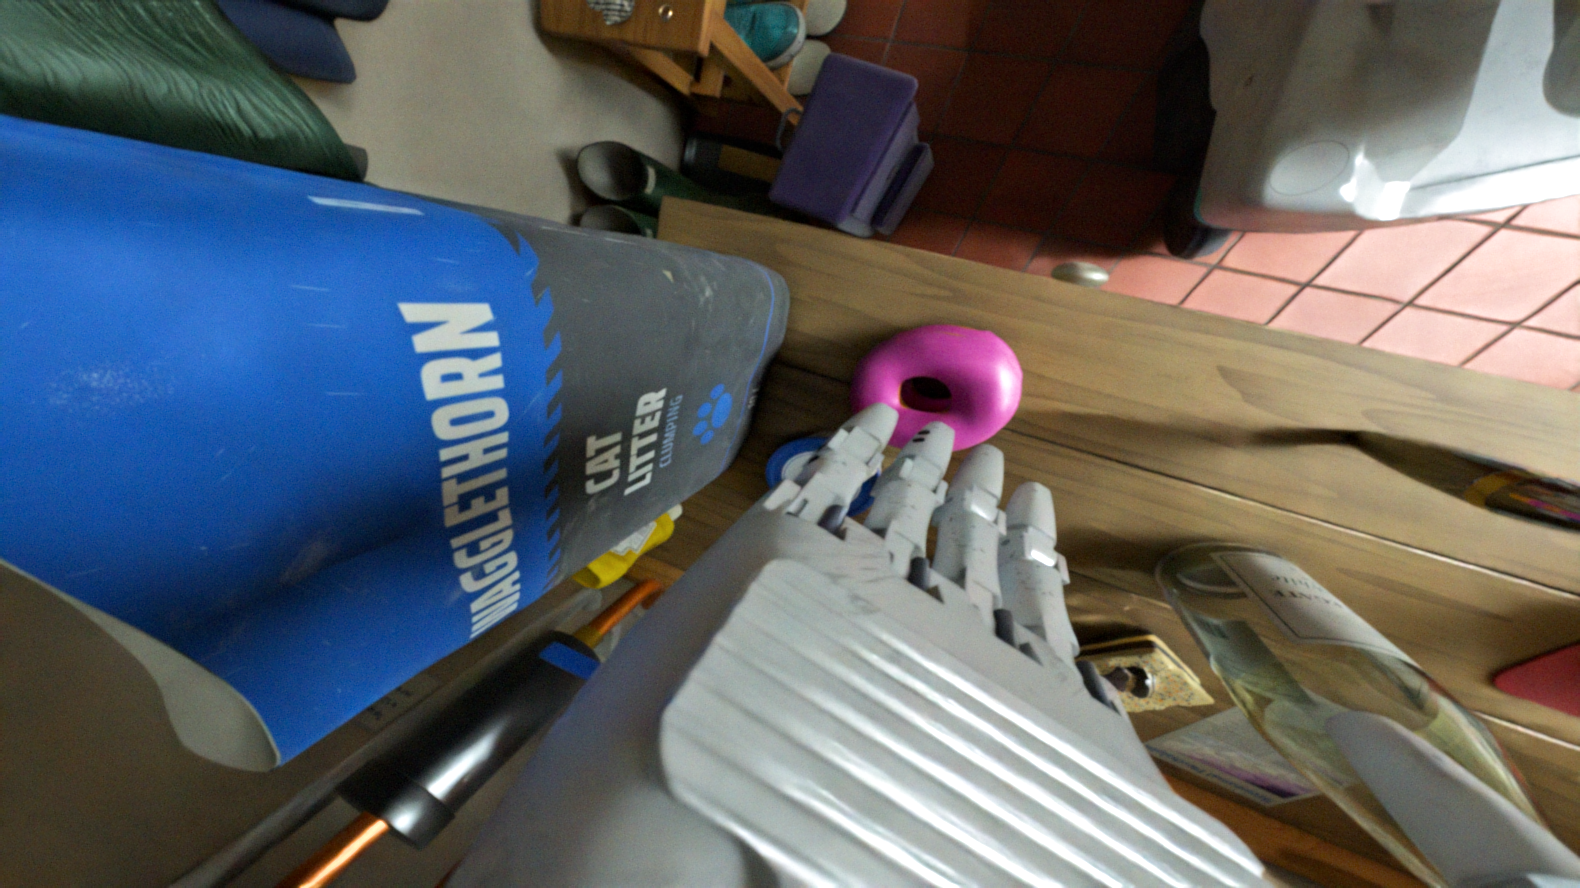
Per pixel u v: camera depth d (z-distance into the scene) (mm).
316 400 102
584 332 166
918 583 75
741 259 300
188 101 333
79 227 71
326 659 140
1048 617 91
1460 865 60
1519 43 472
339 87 542
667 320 208
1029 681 61
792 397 390
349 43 531
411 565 155
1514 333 759
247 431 94
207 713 175
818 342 357
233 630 115
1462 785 65
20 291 67
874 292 323
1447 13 438
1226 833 50
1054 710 58
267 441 98
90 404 75
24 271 67
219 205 88
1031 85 817
